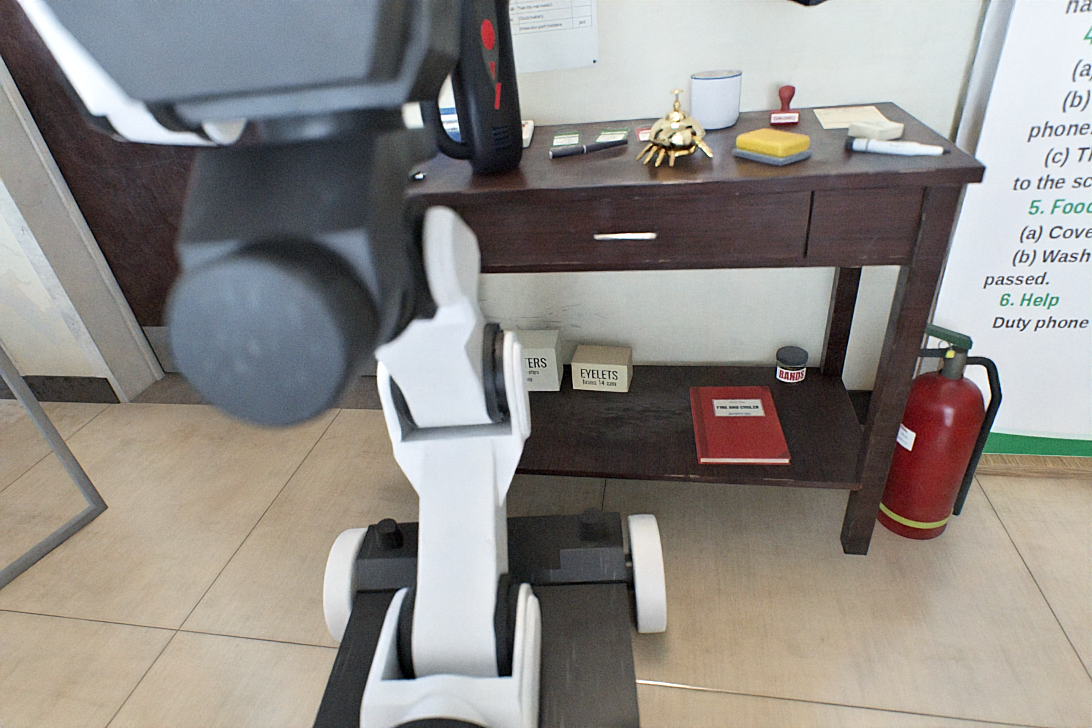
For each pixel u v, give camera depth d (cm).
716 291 141.8
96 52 36.4
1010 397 128.1
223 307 35.7
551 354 140.7
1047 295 116.3
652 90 121.3
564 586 101.8
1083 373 122.7
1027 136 103.2
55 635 124.4
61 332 185.9
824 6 109.1
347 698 89.3
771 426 125.1
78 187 175.6
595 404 140.2
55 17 35.3
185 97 37.9
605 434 130.9
